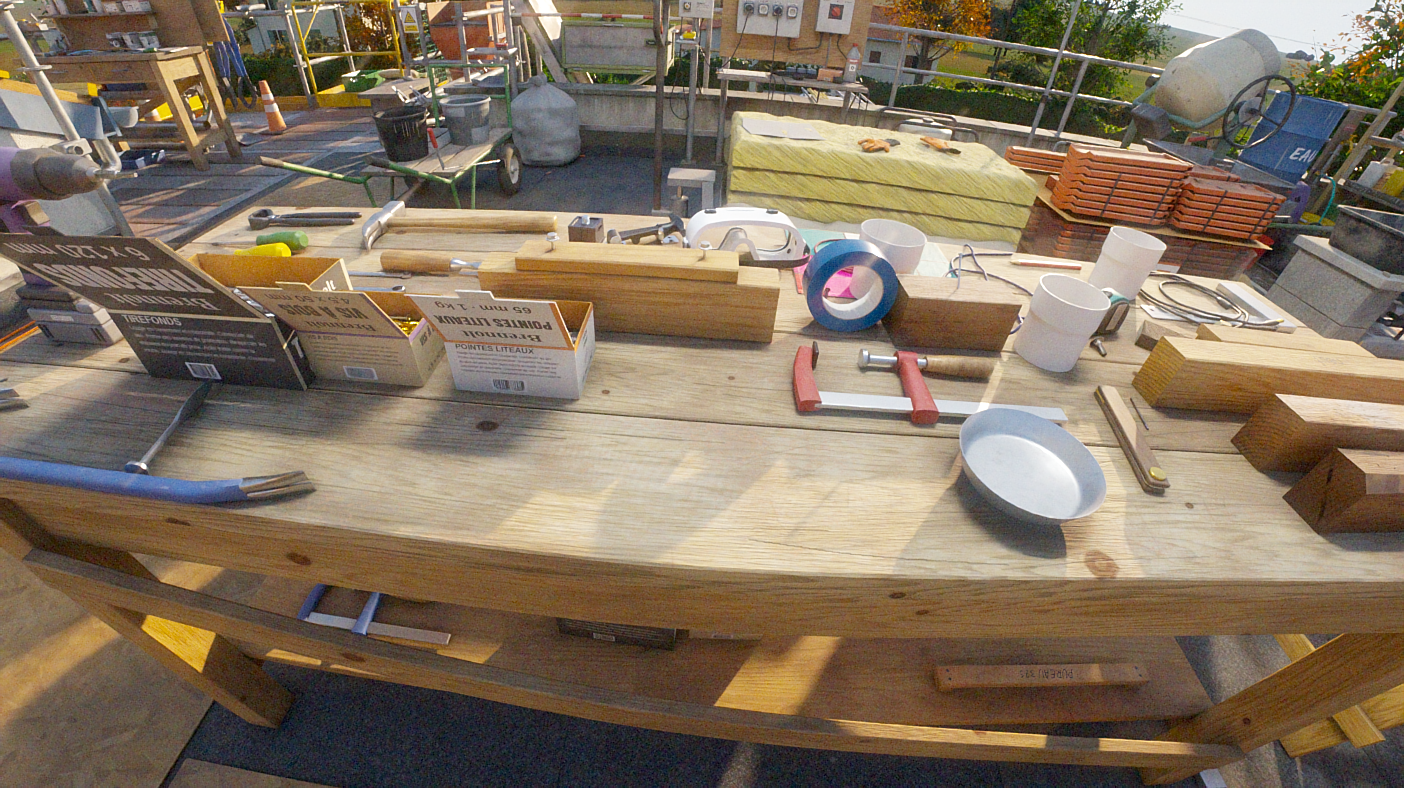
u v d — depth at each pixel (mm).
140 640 727
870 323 710
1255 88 2683
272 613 593
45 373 559
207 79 3588
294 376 554
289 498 453
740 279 645
